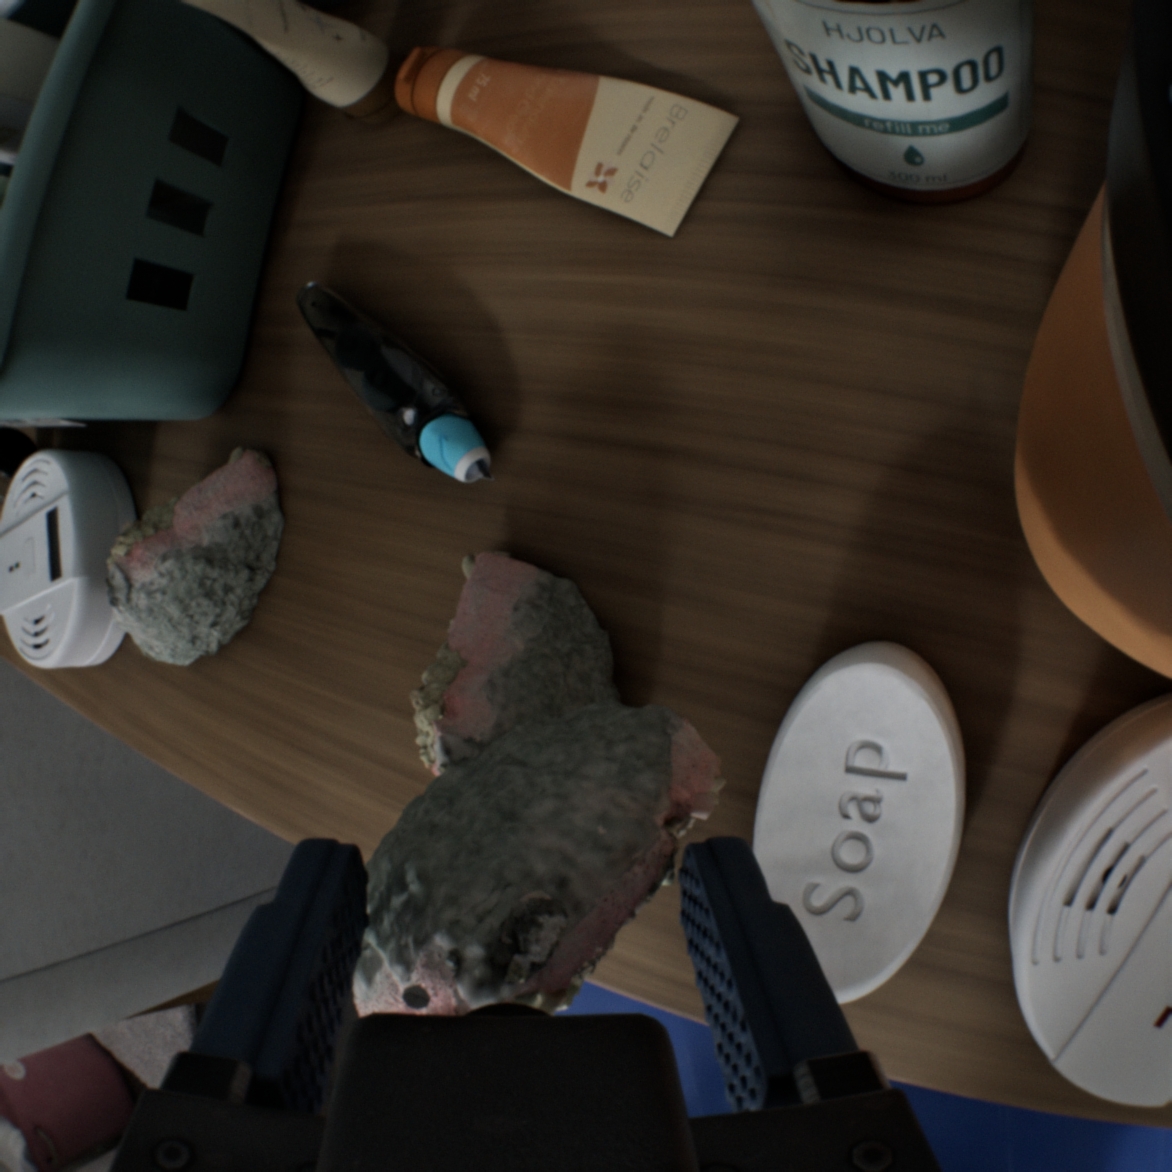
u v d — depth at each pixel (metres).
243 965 0.094
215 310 0.287
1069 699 0.192
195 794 0.731
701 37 0.229
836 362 0.217
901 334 0.209
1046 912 0.162
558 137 0.240
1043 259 0.190
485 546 0.265
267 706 0.311
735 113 0.225
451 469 0.252
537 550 0.257
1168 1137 0.221
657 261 0.238
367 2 0.292
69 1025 0.591
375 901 0.141
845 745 0.192
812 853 0.197
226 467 0.291
